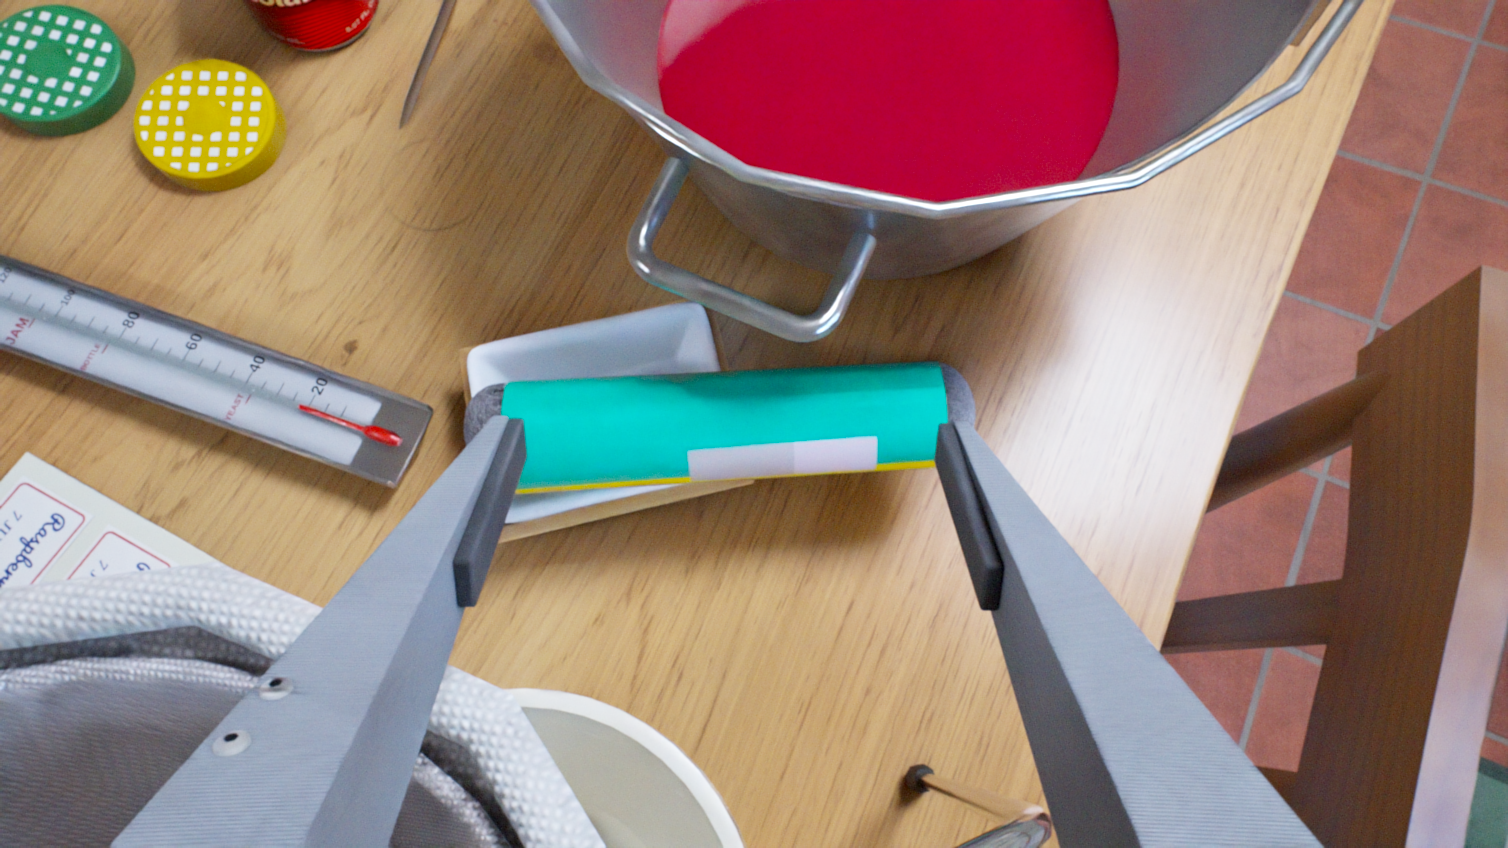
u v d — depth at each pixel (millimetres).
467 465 133
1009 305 574
